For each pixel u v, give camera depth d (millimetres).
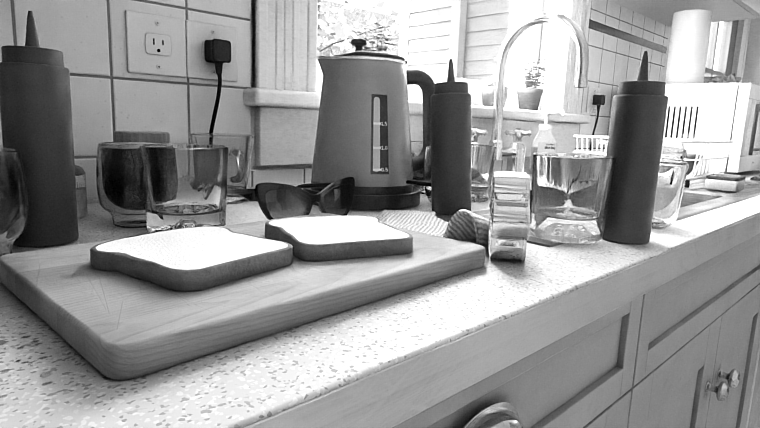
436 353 301
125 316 277
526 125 1456
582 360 546
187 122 806
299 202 606
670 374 751
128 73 738
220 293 318
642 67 571
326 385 249
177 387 242
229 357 274
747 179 1507
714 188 1205
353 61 733
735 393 1151
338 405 253
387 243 421
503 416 410
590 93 1705
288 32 892
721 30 2864
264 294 319
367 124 735
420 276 399
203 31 797
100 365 248
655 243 594
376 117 736
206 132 830
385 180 748
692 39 1662
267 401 233
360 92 733
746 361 1184
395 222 637
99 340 249
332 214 600
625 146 569
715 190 1217
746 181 1425
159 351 253
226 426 213
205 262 337
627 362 618
